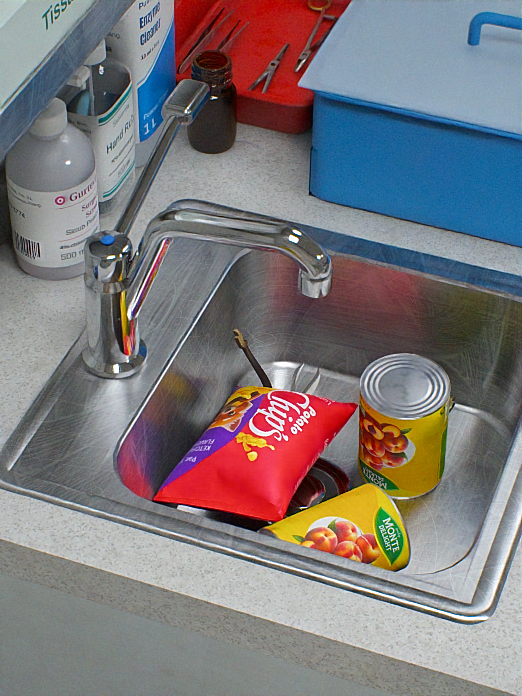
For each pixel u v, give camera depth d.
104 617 1.262
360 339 1.541
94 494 1.277
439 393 1.406
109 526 1.256
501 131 1.426
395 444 1.411
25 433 1.322
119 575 1.222
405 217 1.530
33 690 1.362
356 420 1.529
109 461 1.303
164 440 1.407
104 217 1.534
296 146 1.621
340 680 1.208
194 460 1.396
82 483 1.285
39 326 1.422
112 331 1.345
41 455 1.307
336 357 1.563
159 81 1.560
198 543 1.242
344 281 1.511
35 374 1.378
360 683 1.202
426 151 1.476
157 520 1.256
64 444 1.316
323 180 1.537
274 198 1.559
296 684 1.230
